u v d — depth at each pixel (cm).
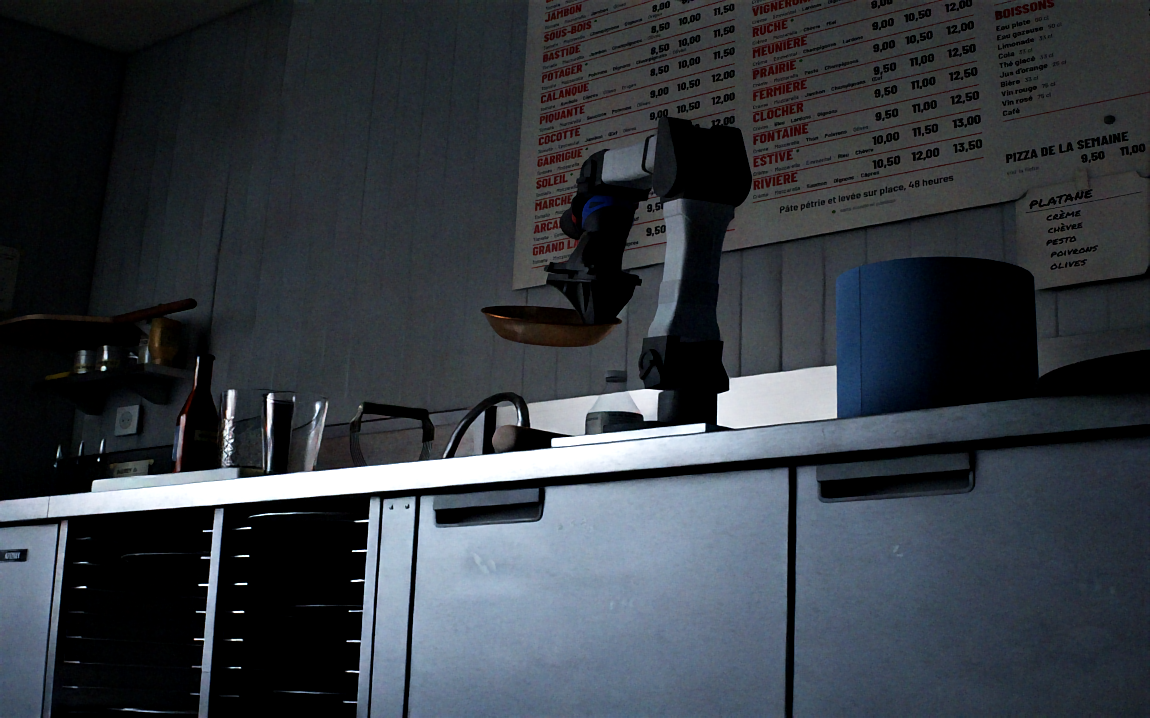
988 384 152.6
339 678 222.2
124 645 240.1
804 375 252.1
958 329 153.8
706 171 183.8
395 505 192.2
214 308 364.6
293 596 219.0
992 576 141.1
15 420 380.3
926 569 145.5
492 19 327.7
